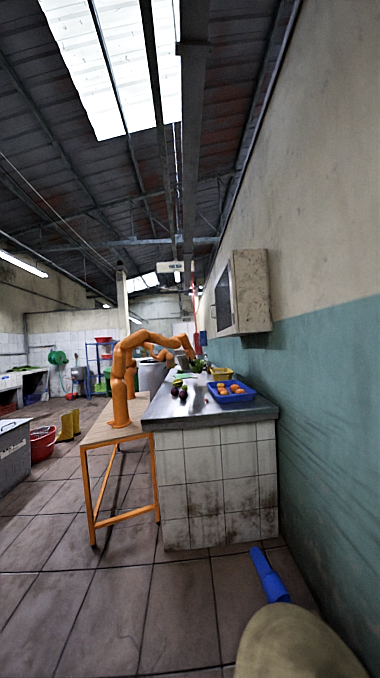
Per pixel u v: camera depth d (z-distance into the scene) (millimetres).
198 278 9448
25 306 3920
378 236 336
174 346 1122
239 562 723
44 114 1976
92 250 4726
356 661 357
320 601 544
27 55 1517
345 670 328
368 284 366
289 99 535
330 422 498
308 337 572
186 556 763
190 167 1073
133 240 3389
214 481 792
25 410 3054
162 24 1582
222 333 1071
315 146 462
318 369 536
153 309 9342
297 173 548
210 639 509
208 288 2642
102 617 573
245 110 2593
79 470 1403
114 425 973
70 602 615
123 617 572
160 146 1581
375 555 366
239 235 1142
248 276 794
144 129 2483
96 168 2787
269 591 594
